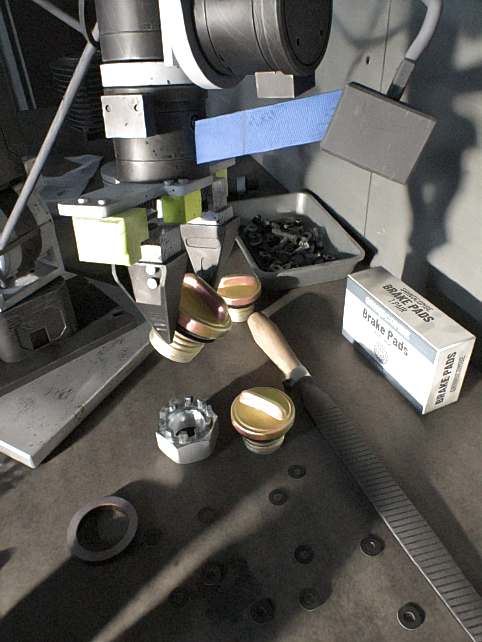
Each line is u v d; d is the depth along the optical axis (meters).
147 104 0.260
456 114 0.457
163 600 0.340
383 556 0.358
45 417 0.450
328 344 0.541
